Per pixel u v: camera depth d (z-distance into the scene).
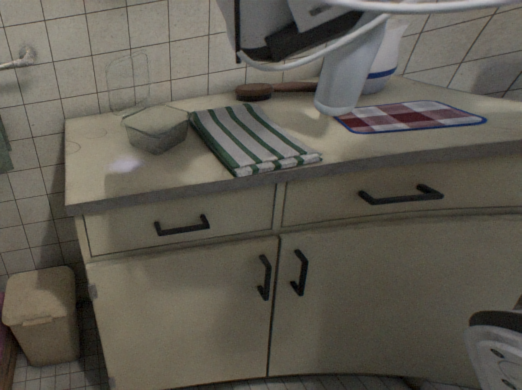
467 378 1.058
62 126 1.142
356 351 1.030
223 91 1.126
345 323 0.978
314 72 1.119
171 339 0.972
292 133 0.867
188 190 0.757
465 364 1.036
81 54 1.041
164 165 0.828
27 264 1.406
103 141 0.968
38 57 1.037
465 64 1.147
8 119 1.119
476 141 0.756
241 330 0.973
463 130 0.789
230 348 1.006
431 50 1.118
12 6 0.970
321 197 0.806
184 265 0.848
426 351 1.022
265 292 0.854
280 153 0.764
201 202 0.790
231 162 0.761
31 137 1.153
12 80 1.063
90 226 0.801
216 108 0.961
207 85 1.113
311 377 1.194
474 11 1.080
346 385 1.177
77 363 1.316
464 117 0.821
